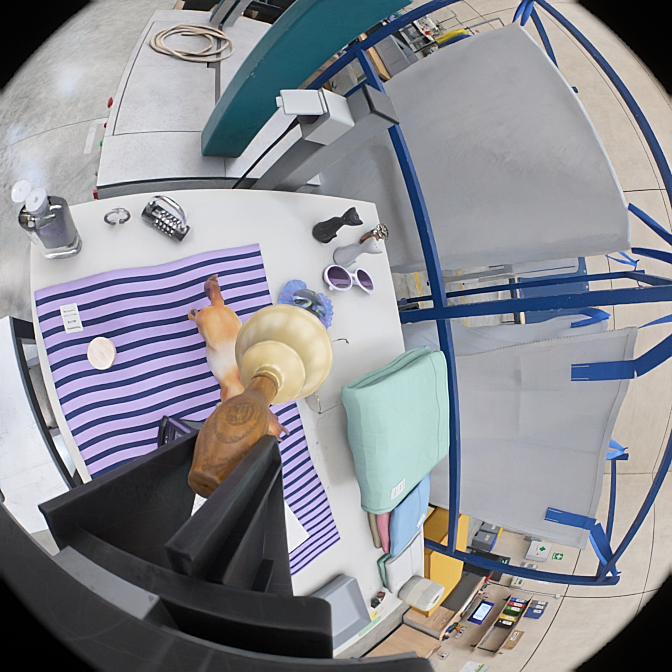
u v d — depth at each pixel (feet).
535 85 1.357
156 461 0.208
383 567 2.089
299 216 1.732
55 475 0.675
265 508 0.259
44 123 1.481
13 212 1.603
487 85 1.765
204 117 1.534
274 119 1.959
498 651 3.765
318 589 1.647
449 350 2.872
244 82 0.963
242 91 1.023
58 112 1.629
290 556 1.515
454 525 3.196
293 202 1.703
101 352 0.826
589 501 1.913
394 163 3.153
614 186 1.227
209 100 1.536
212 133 1.350
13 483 0.447
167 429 1.076
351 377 1.972
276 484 0.290
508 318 15.219
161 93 1.245
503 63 1.454
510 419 3.141
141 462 0.188
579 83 6.512
